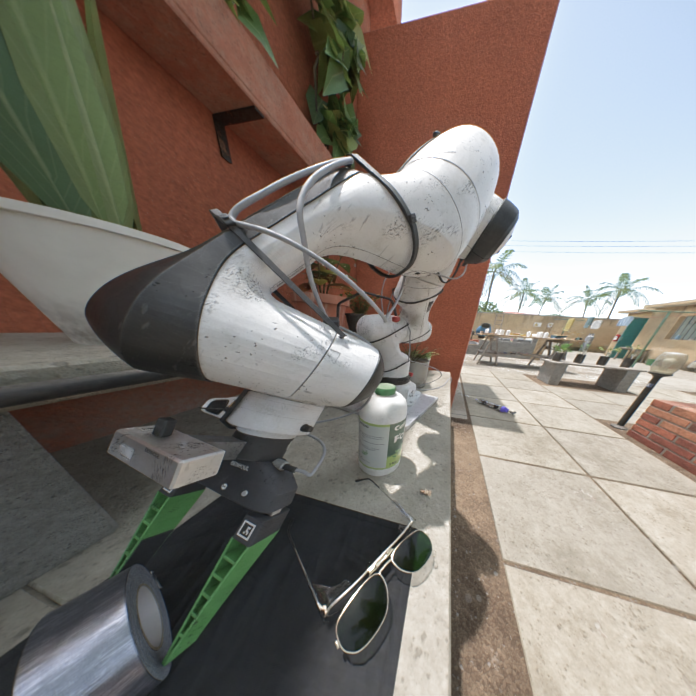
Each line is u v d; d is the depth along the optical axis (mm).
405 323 532
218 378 123
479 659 412
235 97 434
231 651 161
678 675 407
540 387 2570
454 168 162
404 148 968
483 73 816
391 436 315
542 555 611
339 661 160
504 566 578
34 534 189
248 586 200
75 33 191
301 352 129
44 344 240
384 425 300
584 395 2344
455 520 708
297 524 264
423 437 493
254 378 125
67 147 207
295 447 422
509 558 597
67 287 219
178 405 529
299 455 398
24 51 176
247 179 574
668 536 699
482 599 504
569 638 446
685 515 789
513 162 899
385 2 881
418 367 819
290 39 606
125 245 227
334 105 705
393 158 994
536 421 1554
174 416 513
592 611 493
